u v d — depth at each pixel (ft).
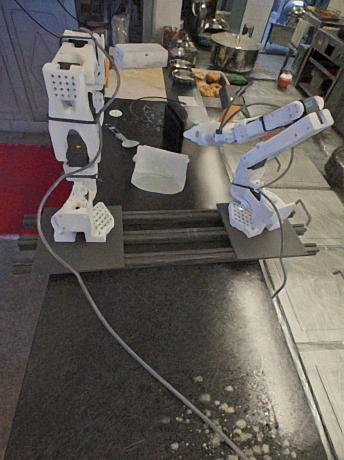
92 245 1.511
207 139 1.805
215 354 1.279
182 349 1.277
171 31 3.955
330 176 3.179
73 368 1.174
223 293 1.499
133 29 7.110
